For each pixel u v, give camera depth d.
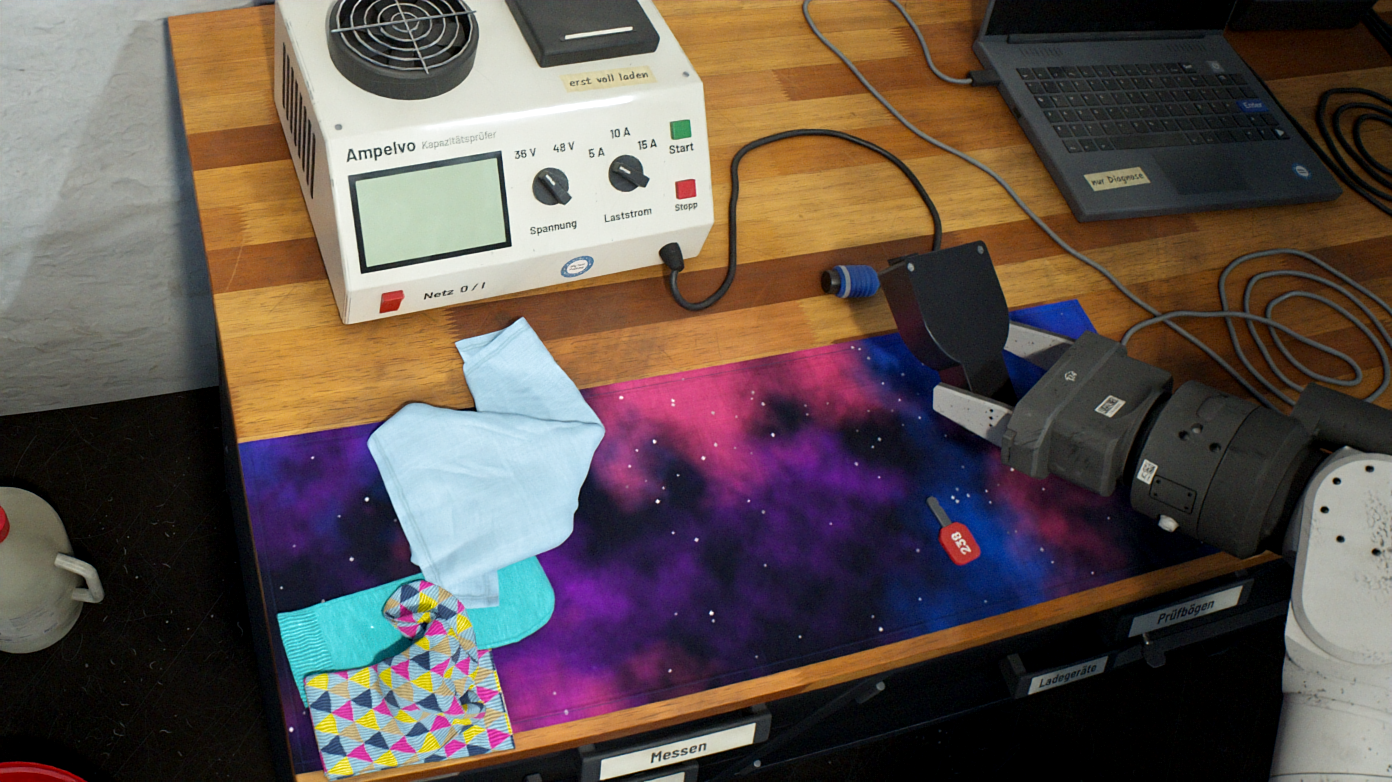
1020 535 0.769
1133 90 1.025
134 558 1.646
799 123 1.013
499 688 0.715
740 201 0.958
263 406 0.844
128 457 1.742
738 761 1.163
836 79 1.048
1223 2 1.053
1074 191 0.946
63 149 1.338
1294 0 1.068
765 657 0.724
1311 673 0.499
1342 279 0.904
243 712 1.512
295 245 0.930
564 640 0.736
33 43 1.193
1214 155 0.974
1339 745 0.483
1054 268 0.914
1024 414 0.657
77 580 1.546
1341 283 0.903
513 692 0.716
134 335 1.661
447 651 0.683
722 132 1.005
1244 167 0.965
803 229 0.940
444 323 0.886
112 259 1.520
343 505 0.796
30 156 1.335
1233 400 0.586
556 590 0.757
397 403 0.845
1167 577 0.746
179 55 1.059
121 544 1.659
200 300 1.629
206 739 1.490
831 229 0.940
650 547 0.774
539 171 0.843
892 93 1.038
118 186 1.401
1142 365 0.651
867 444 0.817
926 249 0.927
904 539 0.771
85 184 1.388
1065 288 0.902
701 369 0.858
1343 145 1.003
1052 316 0.884
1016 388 0.843
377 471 0.811
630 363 0.863
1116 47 1.062
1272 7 1.073
